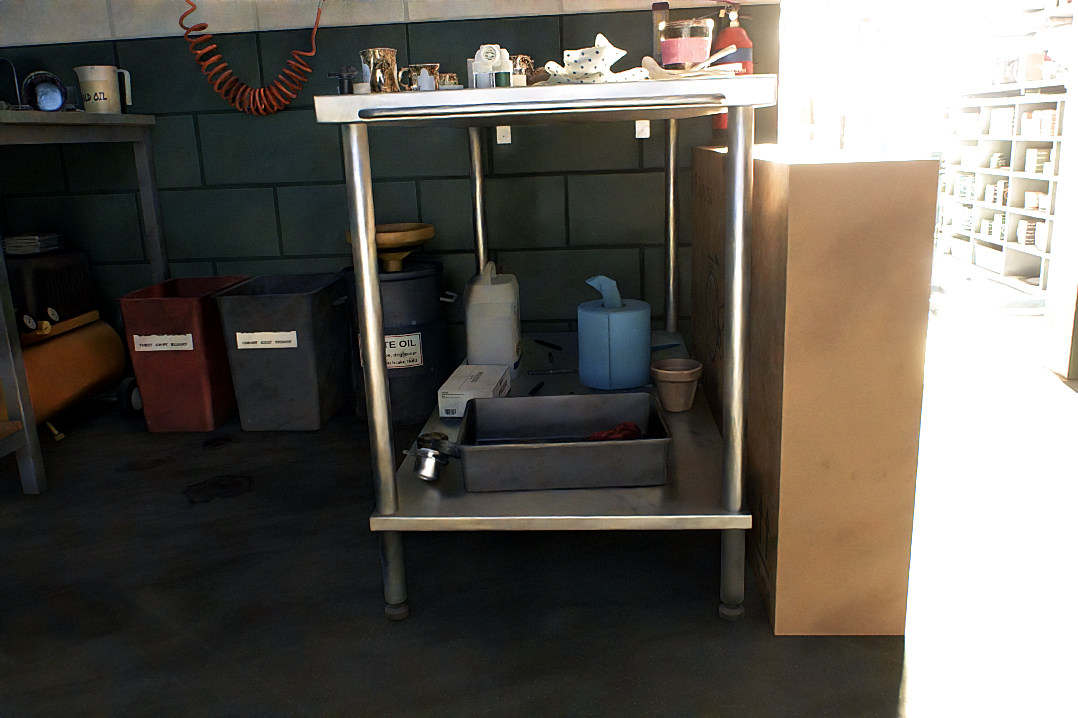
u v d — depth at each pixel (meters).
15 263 2.267
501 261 2.695
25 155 2.722
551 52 2.529
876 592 1.366
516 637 1.423
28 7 2.607
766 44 2.481
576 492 1.500
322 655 1.395
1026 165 4.031
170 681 1.341
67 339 2.440
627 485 1.511
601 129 2.575
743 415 1.358
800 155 1.504
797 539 1.354
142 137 2.625
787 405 1.301
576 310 2.717
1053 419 2.324
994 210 4.493
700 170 2.317
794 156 1.469
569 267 2.685
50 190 2.745
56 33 2.620
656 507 1.427
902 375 1.277
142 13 2.587
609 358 2.057
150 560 1.741
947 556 1.623
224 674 1.354
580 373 2.136
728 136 1.264
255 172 2.683
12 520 1.958
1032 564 1.580
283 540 1.807
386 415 1.405
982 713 1.190
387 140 2.628
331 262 2.736
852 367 1.279
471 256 2.698
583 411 1.753
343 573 1.658
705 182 2.211
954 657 1.318
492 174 2.632
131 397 2.627
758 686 1.272
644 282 2.680
